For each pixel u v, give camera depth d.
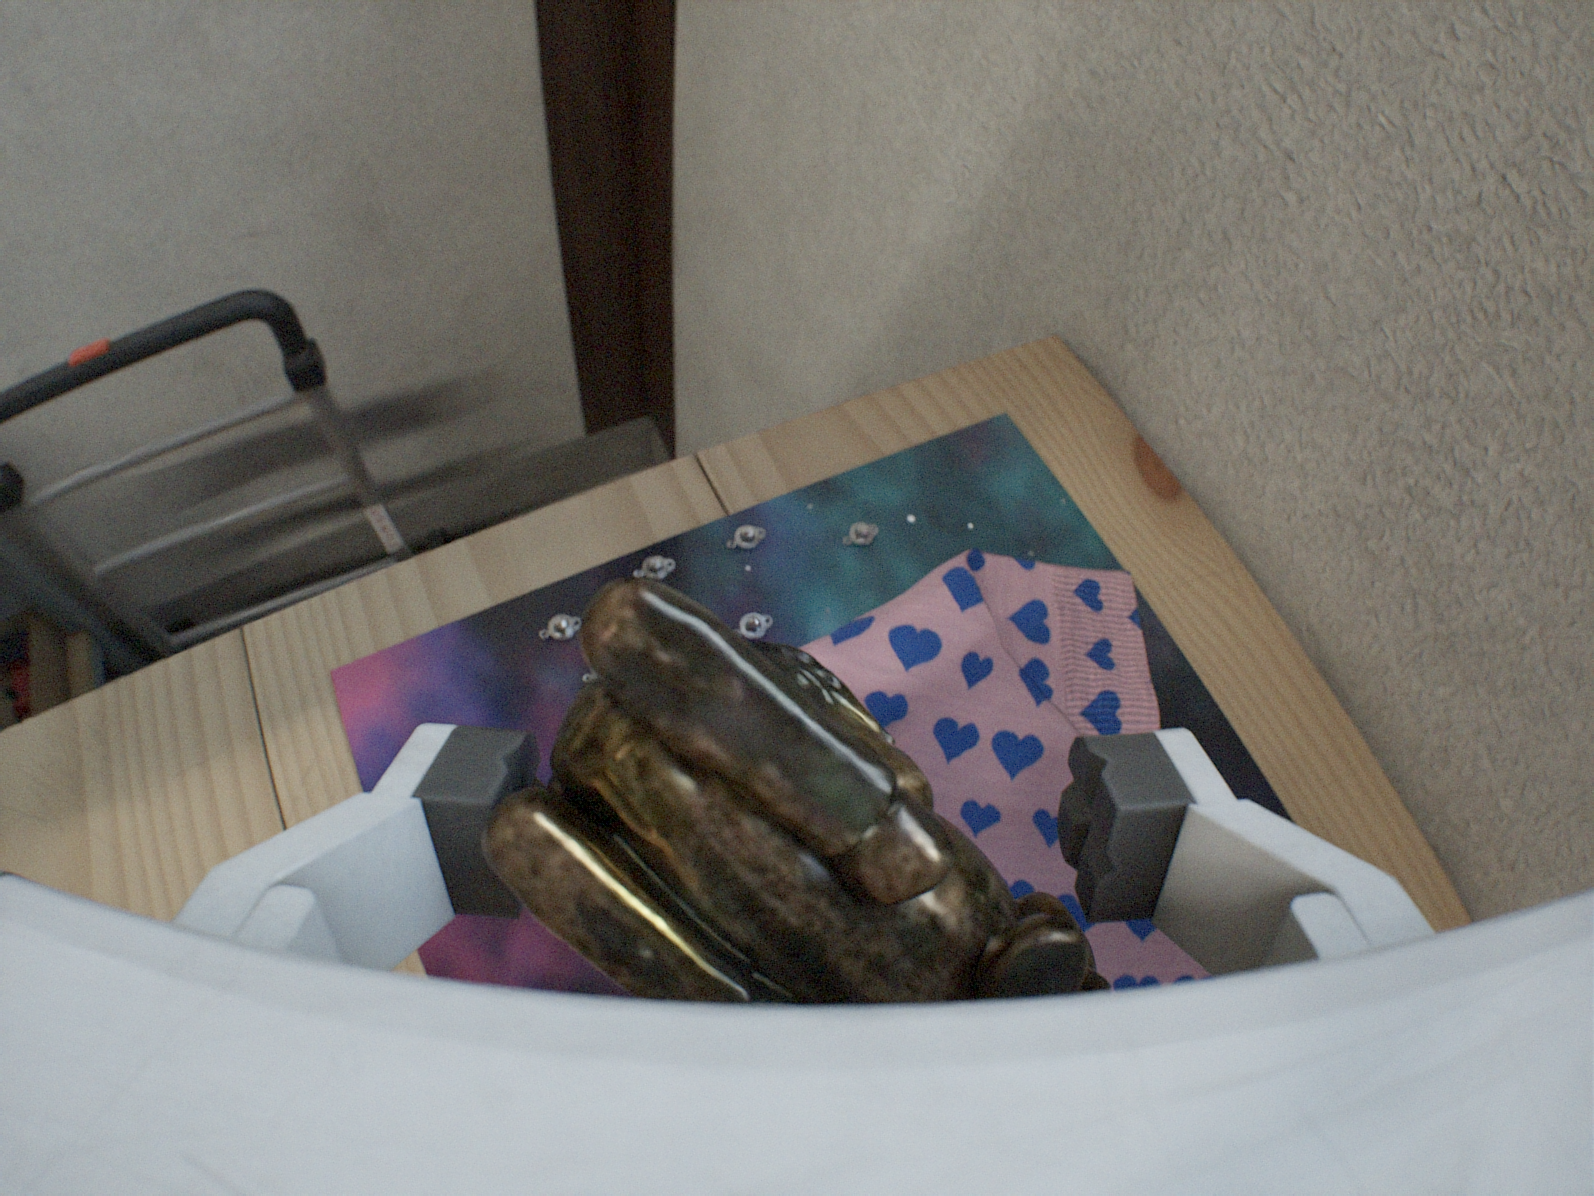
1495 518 0.212
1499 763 0.230
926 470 0.322
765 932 0.083
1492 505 0.212
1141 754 0.092
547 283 0.925
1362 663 0.282
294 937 0.061
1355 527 0.267
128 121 0.509
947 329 0.467
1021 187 0.364
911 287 0.483
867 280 0.525
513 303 0.923
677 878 0.084
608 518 0.298
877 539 0.304
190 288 0.671
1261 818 0.079
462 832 0.085
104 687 0.239
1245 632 0.302
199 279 0.671
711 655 0.079
